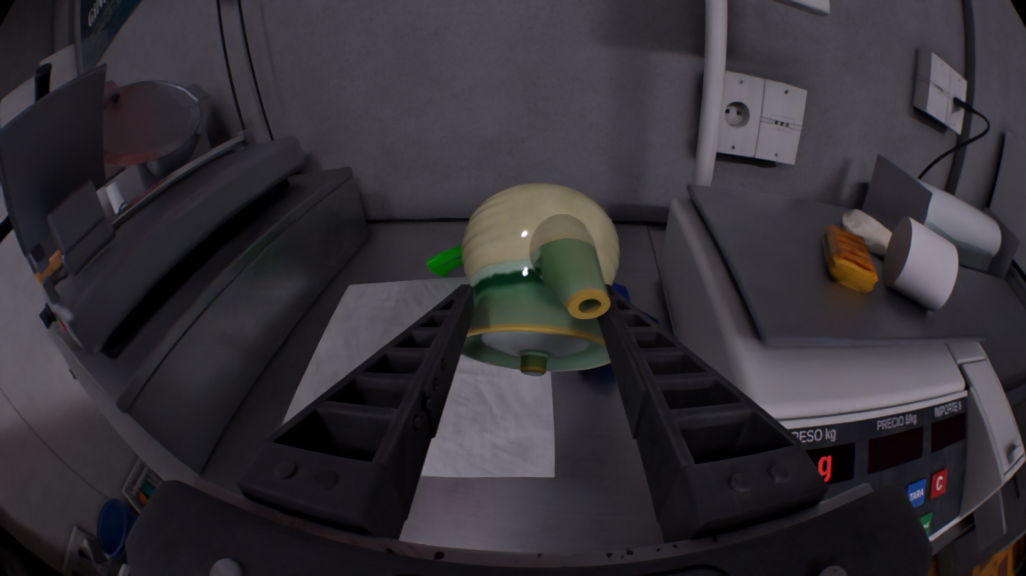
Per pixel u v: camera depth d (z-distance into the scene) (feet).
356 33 1.404
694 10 1.109
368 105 1.669
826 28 0.912
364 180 1.978
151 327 0.766
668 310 1.299
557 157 1.721
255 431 0.960
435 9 1.307
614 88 1.444
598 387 1.054
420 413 0.253
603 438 0.917
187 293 0.898
